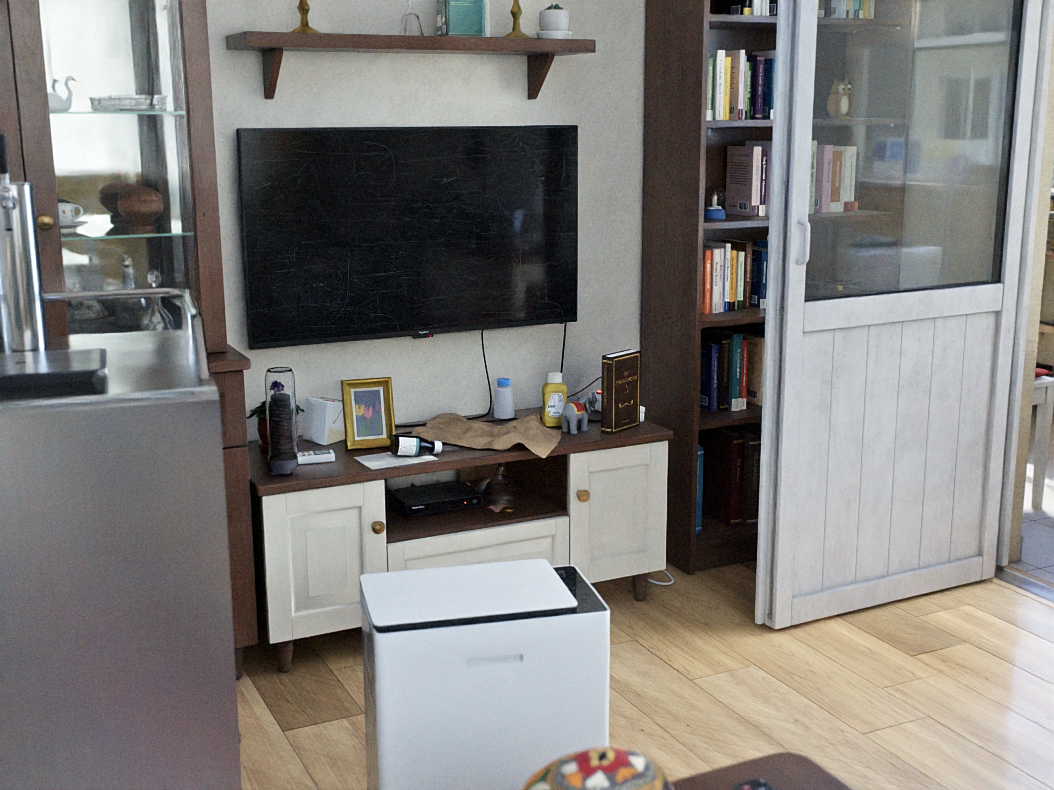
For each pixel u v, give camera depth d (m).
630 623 3.378
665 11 3.542
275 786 2.576
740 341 3.753
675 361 3.676
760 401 3.859
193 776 2.091
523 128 3.453
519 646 2.280
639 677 3.058
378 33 3.319
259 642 3.273
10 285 2.173
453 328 3.477
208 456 1.989
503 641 2.270
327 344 3.422
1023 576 3.679
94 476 1.941
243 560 2.959
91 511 1.951
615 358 3.329
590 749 1.505
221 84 3.168
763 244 3.886
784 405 3.175
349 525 3.049
